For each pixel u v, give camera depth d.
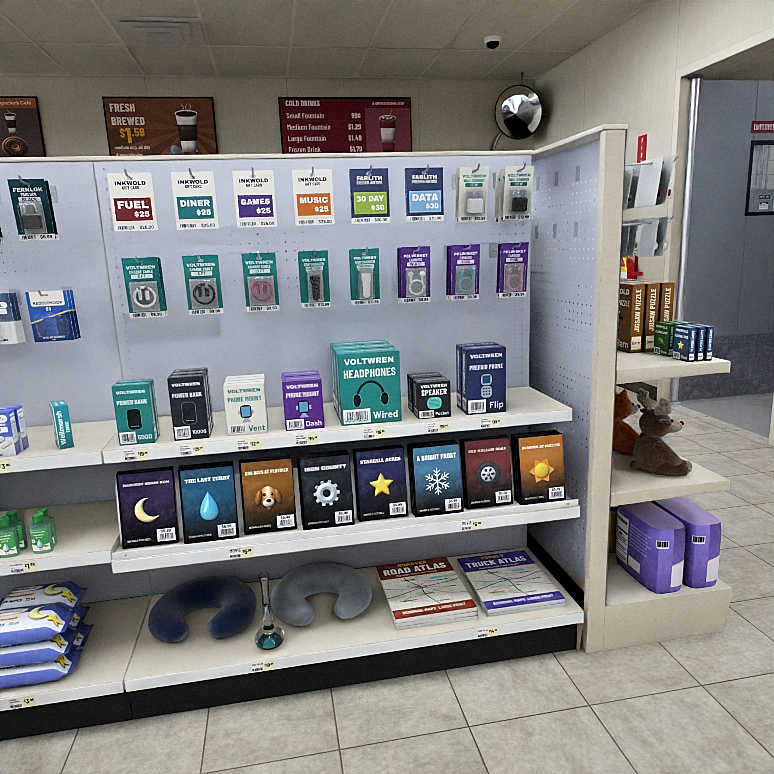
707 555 1.814
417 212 1.653
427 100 5.914
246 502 1.611
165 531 1.579
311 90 5.709
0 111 5.283
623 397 1.954
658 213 4.311
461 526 1.661
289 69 5.418
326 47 4.859
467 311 1.977
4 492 1.835
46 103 5.346
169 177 1.681
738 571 2.189
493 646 1.753
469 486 1.714
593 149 1.640
